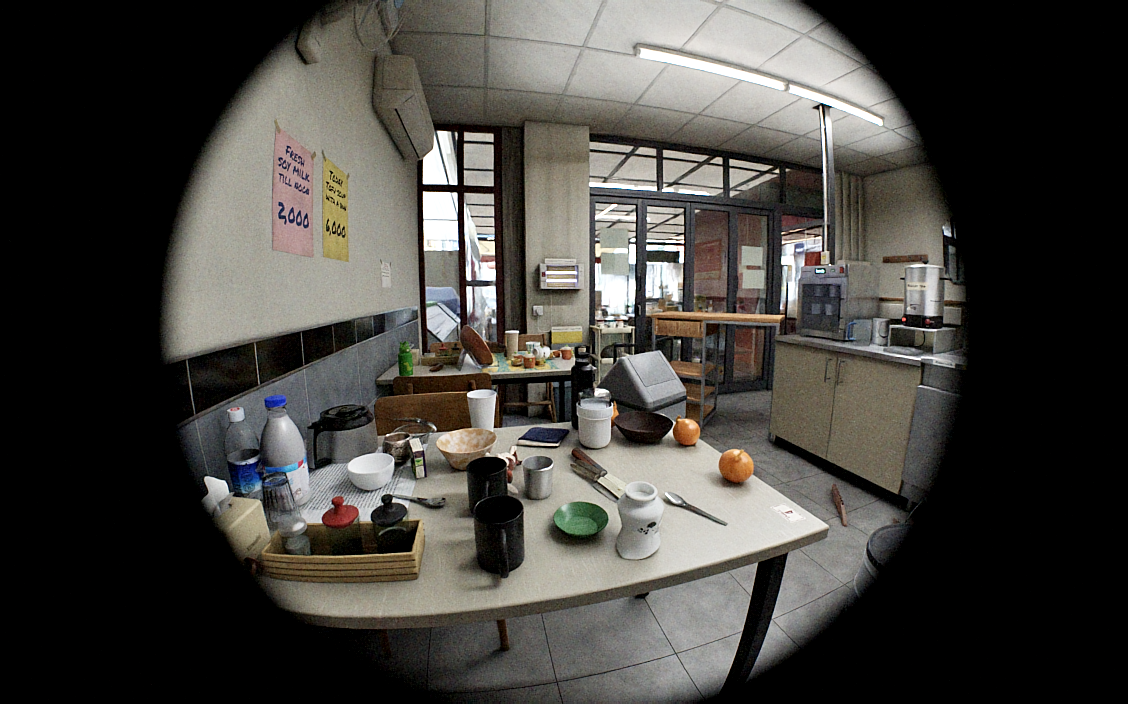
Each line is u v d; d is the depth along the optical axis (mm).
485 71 2279
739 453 766
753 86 2383
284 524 486
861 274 2145
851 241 4105
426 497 740
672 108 2804
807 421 2263
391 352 2119
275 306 904
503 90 2535
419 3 1588
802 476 2095
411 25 1759
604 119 3038
